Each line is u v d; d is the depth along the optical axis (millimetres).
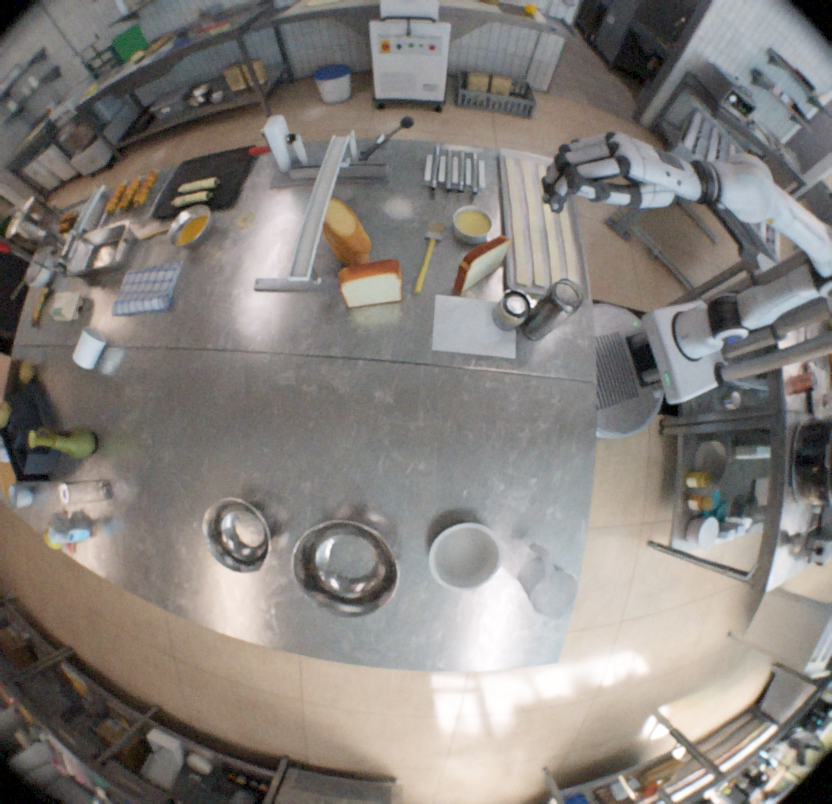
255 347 668
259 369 660
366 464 634
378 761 1171
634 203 281
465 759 1174
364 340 670
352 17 1033
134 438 634
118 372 659
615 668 1273
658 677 1235
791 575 554
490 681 1288
